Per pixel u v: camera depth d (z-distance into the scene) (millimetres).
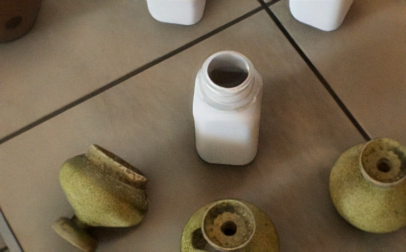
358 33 928
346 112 888
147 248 826
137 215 785
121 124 884
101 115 889
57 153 871
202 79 765
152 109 891
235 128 790
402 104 890
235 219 760
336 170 812
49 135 880
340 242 826
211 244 741
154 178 858
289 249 824
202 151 839
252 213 754
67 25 938
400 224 795
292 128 879
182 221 837
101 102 896
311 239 828
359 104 890
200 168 862
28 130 883
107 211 769
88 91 902
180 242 790
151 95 898
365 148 779
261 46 922
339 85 900
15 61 919
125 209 773
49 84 906
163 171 861
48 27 937
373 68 909
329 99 893
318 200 845
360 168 772
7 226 837
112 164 775
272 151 869
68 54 922
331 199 814
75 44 927
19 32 909
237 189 851
